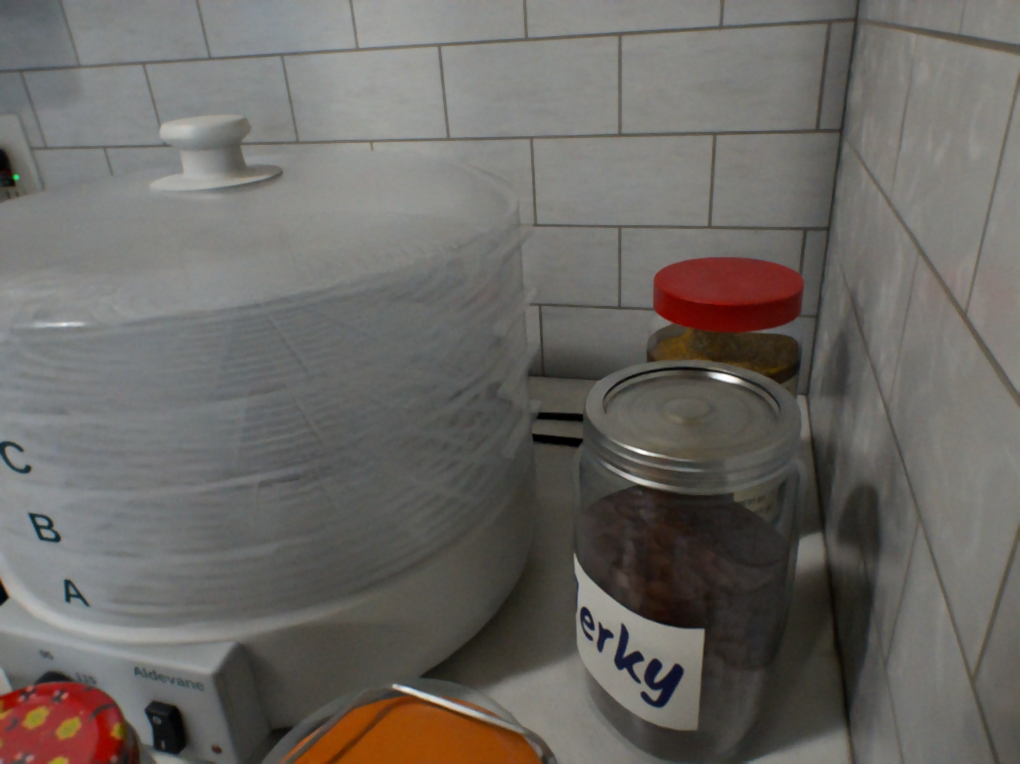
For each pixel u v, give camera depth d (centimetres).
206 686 32.0
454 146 65.0
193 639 32.9
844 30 53.1
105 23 69.2
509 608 44.7
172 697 33.1
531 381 72.3
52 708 24.0
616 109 59.8
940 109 27.6
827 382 53.4
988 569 19.3
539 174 64.0
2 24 72.4
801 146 57.2
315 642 34.2
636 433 29.7
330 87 65.8
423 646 37.7
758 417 30.3
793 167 58.1
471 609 39.6
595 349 70.0
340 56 64.3
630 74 58.4
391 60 63.2
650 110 59.1
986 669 18.9
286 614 33.5
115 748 22.3
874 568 33.0
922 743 23.9
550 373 72.6
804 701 37.5
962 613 21.0
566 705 38.2
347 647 35.1
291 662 34.3
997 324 20.0
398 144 66.4
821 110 55.7
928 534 25.0
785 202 59.4
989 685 18.6
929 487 25.3
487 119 63.2
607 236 64.8
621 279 66.2
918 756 24.2
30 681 36.1
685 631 30.0
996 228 20.6
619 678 33.4
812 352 64.3
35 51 72.7
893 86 37.1
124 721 23.4
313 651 34.4
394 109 65.1
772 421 29.9
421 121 64.9
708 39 55.7
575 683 39.4
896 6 37.9
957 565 21.8
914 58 32.8
